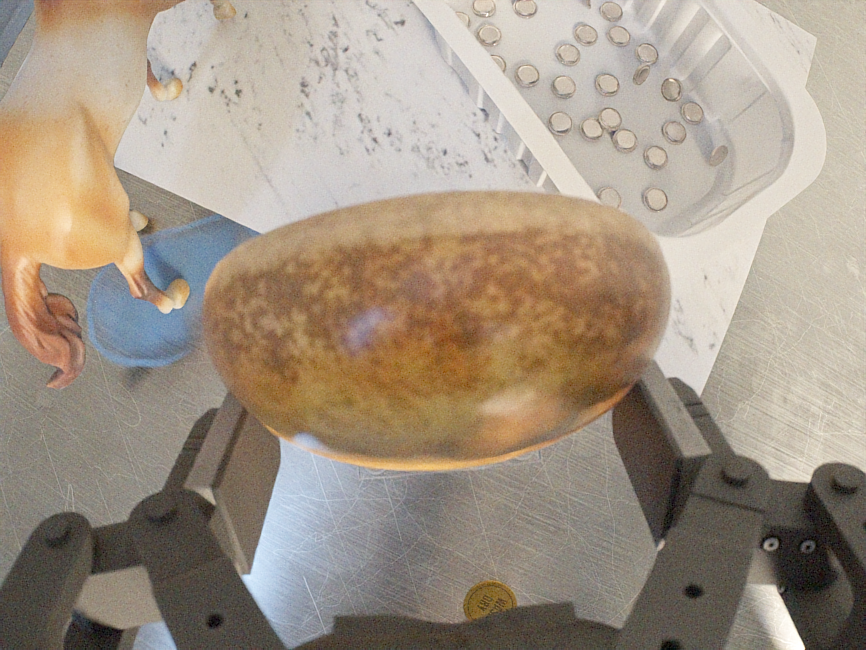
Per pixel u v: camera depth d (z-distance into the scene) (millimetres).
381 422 84
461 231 75
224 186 291
